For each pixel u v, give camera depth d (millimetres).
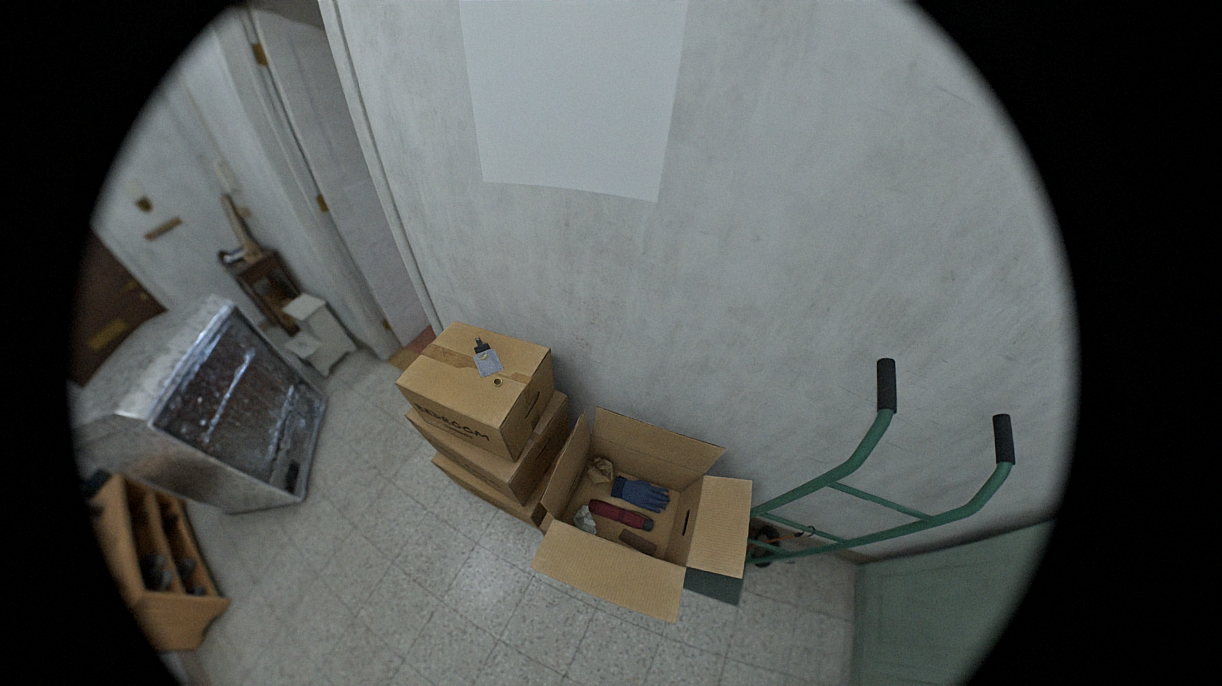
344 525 1107
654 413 867
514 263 677
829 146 256
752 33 206
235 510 991
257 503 1005
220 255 1419
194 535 902
